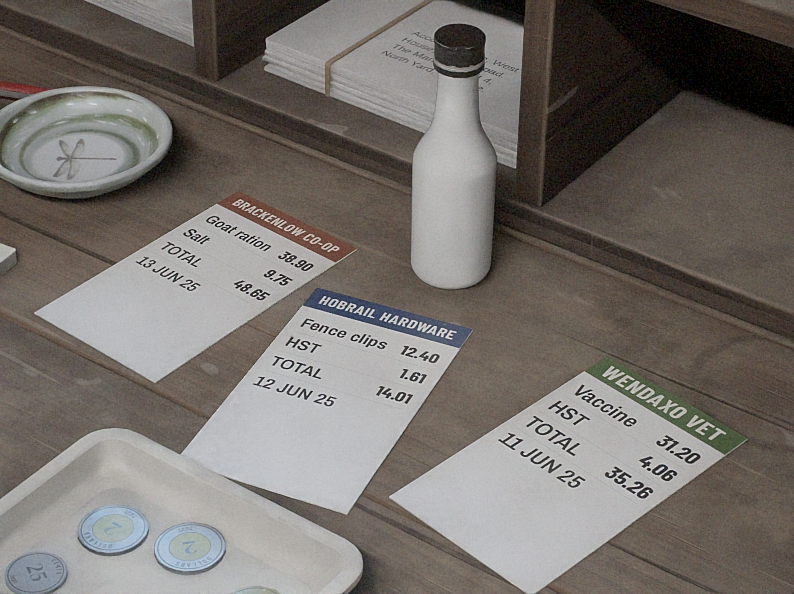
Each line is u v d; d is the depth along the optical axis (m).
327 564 0.742
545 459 0.809
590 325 0.886
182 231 0.942
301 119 0.999
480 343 0.874
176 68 1.039
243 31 1.029
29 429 0.822
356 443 0.816
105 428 0.823
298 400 0.838
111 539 0.759
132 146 0.989
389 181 0.983
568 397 0.842
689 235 0.916
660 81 0.995
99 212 0.957
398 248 0.934
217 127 1.023
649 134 0.990
